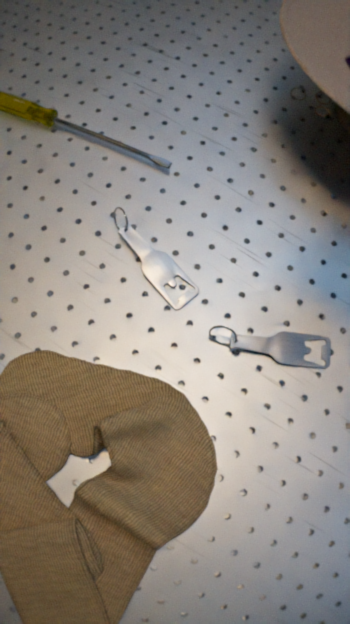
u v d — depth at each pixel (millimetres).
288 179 497
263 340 431
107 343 442
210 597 365
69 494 398
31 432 408
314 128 521
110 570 371
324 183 496
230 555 379
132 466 388
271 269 464
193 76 546
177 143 512
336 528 383
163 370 434
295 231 477
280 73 550
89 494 375
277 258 468
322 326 445
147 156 491
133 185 495
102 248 472
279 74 549
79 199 491
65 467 406
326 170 501
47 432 408
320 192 492
